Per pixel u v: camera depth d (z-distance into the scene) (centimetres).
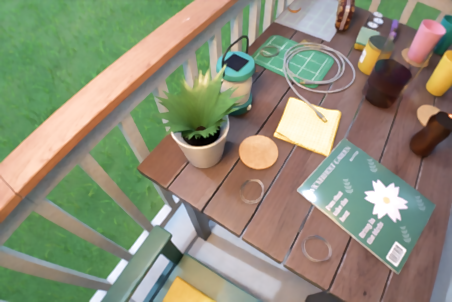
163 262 120.2
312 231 55.9
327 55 85.6
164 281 81.0
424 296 48.2
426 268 51.0
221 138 54.6
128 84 54.3
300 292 113.0
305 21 95.8
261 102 75.2
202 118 58.3
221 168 64.1
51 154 45.4
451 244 121.3
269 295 112.7
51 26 217.1
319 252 53.6
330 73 81.3
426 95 76.8
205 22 66.8
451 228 125.6
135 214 87.0
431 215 57.1
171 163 64.9
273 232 55.9
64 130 48.2
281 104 74.7
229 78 61.2
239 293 75.4
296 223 56.9
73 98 52.5
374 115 72.5
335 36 91.6
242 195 60.0
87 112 50.4
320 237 54.8
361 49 86.6
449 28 78.3
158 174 63.4
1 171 43.6
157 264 119.7
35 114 167.0
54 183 51.2
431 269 50.9
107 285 91.9
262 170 63.7
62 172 51.9
